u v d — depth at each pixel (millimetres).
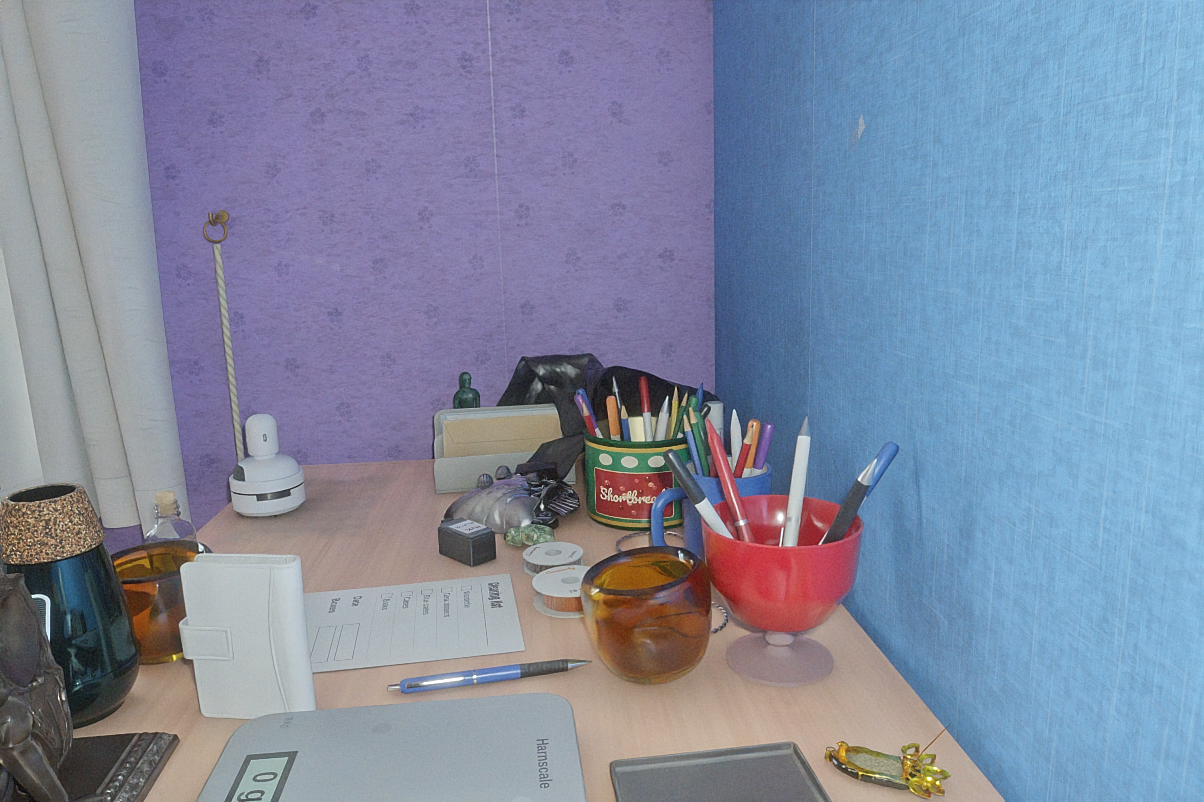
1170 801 346
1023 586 452
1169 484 341
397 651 632
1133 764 369
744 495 718
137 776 475
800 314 819
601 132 1156
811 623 562
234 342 1174
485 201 1162
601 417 1056
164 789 479
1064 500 413
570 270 1189
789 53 814
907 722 523
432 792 434
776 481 930
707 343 1224
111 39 972
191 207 1135
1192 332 325
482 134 1145
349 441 1213
